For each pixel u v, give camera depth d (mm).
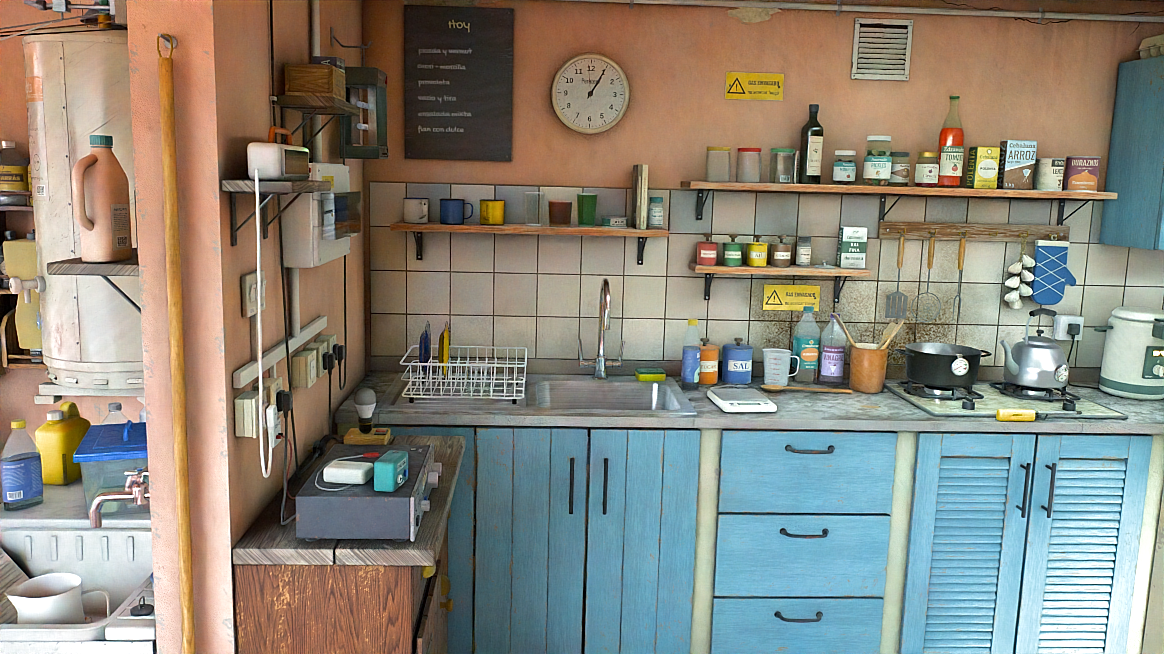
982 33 3134
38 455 2383
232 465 1790
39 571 2288
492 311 3193
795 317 3247
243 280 1817
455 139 3094
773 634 2801
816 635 2809
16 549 2282
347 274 2874
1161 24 3158
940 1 3111
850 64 3129
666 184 3162
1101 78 3177
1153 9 3149
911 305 3218
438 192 3122
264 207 1955
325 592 1822
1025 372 2978
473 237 3151
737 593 2775
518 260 3170
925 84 3152
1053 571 2820
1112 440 2757
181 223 1689
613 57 3089
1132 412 2883
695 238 3188
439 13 3029
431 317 3186
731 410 2736
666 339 3238
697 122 3135
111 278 2278
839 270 3095
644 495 2713
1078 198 3113
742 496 2728
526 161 3128
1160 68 2952
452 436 2597
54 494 2480
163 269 1700
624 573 2748
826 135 3163
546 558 2729
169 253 1657
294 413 2256
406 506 1813
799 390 3067
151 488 1763
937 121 3173
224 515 1778
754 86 3123
